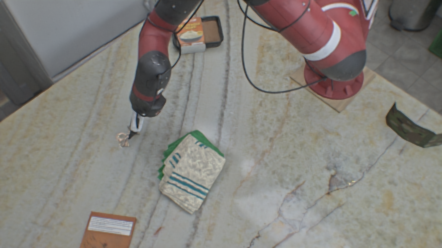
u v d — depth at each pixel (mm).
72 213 1214
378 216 1208
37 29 1488
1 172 1280
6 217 1209
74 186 1256
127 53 1518
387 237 1178
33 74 2233
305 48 956
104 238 1162
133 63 1495
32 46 1525
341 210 1217
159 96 1154
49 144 1329
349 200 1233
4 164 1294
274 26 910
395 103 1296
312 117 1378
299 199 1234
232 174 1275
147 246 1165
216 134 1346
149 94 1102
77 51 1694
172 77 1463
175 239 1175
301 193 1244
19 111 1392
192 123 1367
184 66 1488
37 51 1552
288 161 1297
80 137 1341
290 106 1401
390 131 1351
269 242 1170
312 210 1217
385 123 1366
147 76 1057
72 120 1374
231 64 1492
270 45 1537
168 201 1231
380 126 1361
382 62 2655
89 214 1212
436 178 1268
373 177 1270
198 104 1405
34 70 2034
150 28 1118
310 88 1422
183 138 1312
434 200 1233
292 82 1451
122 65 1490
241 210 1217
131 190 1249
